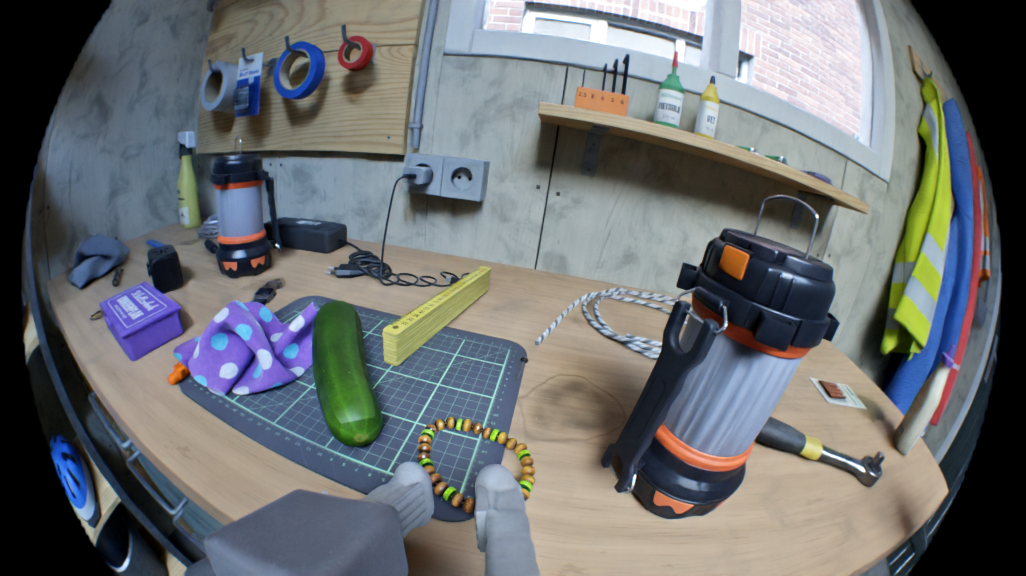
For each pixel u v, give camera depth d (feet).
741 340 0.450
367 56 1.473
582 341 1.288
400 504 0.420
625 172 1.756
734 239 0.472
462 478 0.643
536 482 0.669
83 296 0.770
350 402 0.620
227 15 1.509
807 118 1.402
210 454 0.517
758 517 0.558
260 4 1.485
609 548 0.522
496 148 1.808
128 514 1.130
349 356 0.756
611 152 1.727
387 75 1.657
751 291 0.428
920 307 1.258
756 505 0.592
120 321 0.633
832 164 1.475
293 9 1.508
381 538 0.177
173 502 1.136
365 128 1.791
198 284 1.193
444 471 0.652
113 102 0.971
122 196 1.377
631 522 0.580
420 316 1.035
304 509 0.185
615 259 1.947
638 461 0.564
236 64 1.599
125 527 0.918
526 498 0.595
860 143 1.346
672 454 0.557
